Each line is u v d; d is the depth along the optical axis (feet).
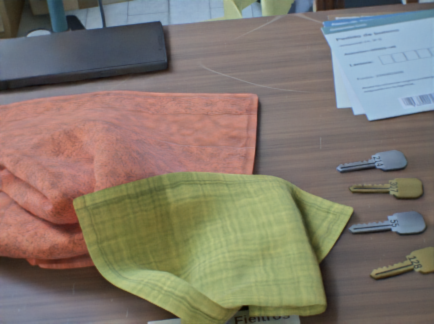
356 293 2.211
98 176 2.298
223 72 2.939
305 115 2.742
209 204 2.337
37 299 2.273
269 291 2.151
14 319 2.230
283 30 3.096
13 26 8.103
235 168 2.563
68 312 2.234
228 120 2.727
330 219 2.396
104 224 2.240
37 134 2.593
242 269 2.201
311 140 2.653
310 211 2.425
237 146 2.634
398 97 2.762
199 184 2.358
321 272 2.270
